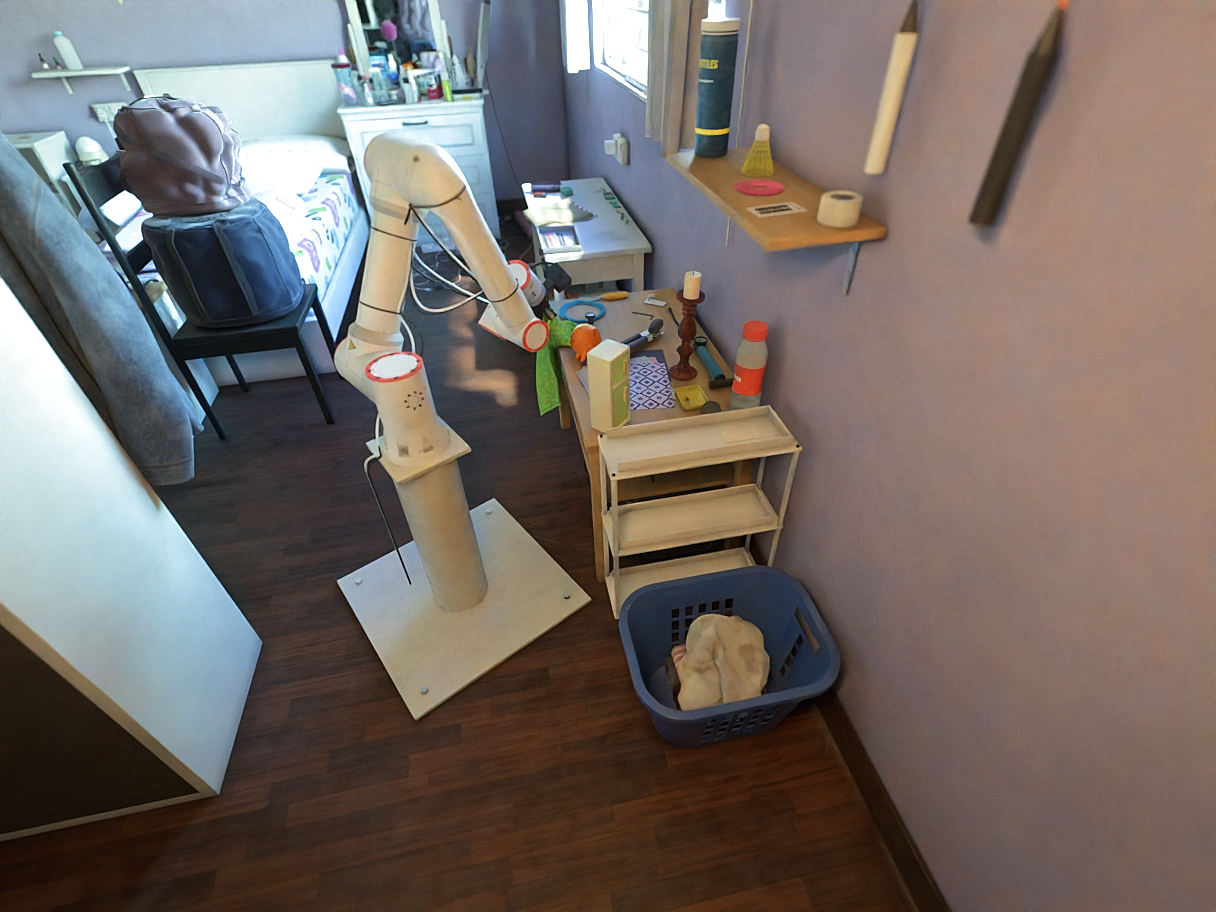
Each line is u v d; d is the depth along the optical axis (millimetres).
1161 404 570
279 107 3634
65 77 3402
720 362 1653
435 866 1187
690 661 1298
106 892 1171
